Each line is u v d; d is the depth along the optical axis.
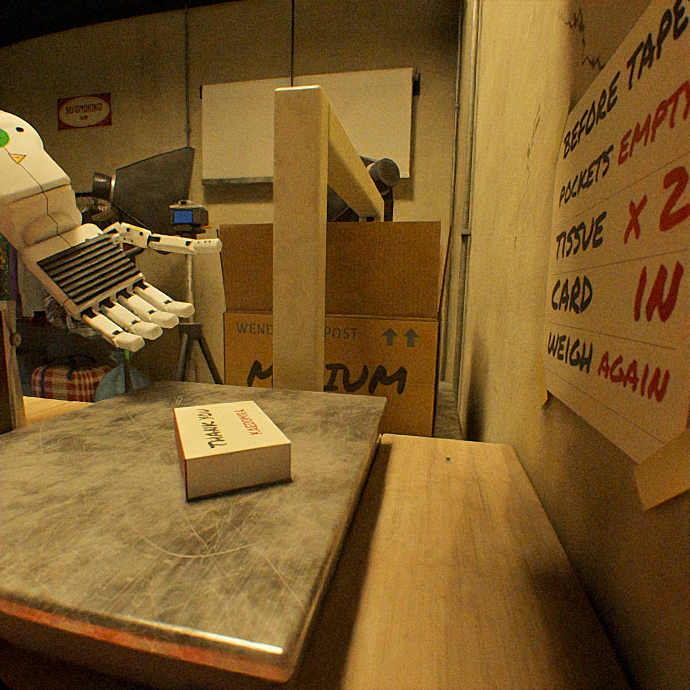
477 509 0.284
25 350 3.063
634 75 0.179
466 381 0.980
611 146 0.203
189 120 2.678
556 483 0.274
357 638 0.175
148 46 2.670
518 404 0.405
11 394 0.372
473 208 1.017
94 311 0.391
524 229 0.417
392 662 0.163
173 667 0.133
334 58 2.435
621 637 0.171
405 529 0.258
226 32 2.549
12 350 0.369
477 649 0.170
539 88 0.374
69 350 3.124
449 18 2.275
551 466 0.287
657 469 0.148
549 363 0.295
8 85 2.939
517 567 0.223
